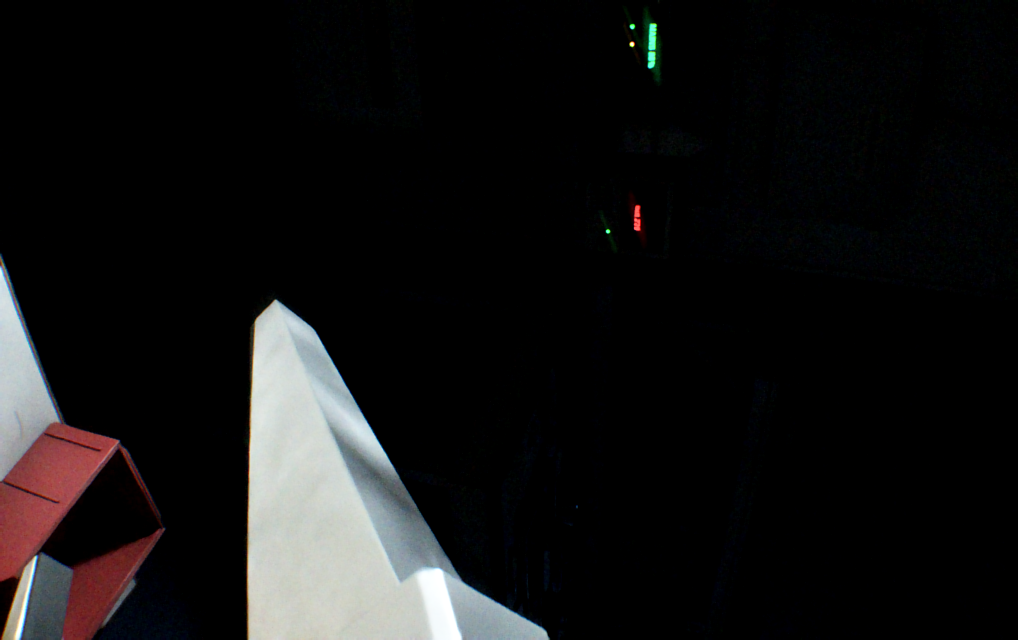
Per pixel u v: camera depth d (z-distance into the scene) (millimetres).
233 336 2098
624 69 1705
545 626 2477
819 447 2491
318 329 2560
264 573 90
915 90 1735
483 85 2186
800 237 2143
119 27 1504
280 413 114
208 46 1805
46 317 1440
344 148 2421
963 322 2114
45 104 1352
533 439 1968
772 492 2467
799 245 2157
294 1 1917
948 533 2516
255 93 2030
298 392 114
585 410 2687
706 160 2112
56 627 148
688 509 2798
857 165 1879
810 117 1855
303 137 2147
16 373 532
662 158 2143
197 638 2054
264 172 2133
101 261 1575
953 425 2296
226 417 2109
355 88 2004
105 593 562
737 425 2542
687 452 2661
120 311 1654
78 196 1482
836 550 2701
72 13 1368
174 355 1860
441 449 2999
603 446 2749
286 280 2328
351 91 2012
